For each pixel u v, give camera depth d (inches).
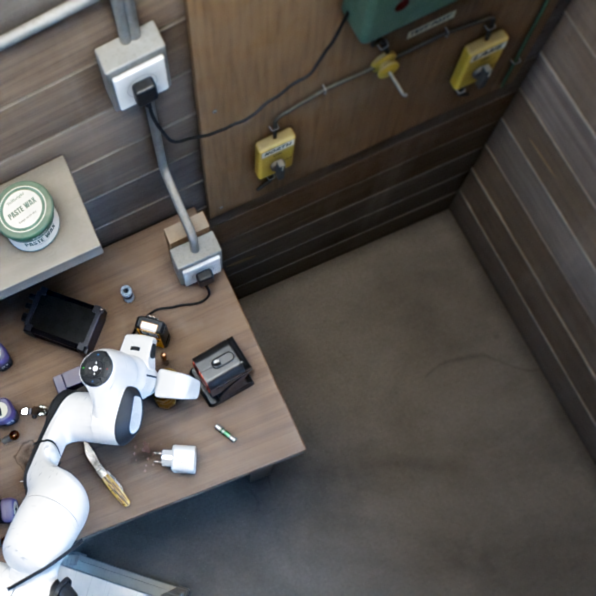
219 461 67.62
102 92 52.21
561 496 90.72
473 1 56.24
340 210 87.55
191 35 48.72
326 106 62.94
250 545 98.38
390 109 67.32
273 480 99.23
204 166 65.27
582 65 64.55
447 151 82.54
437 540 93.10
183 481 68.06
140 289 72.55
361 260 101.89
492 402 94.56
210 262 65.67
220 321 70.03
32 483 53.38
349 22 50.58
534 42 65.17
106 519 69.11
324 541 96.27
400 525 94.45
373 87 62.75
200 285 67.26
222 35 49.79
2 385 74.15
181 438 68.84
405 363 97.98
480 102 74.03
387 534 94.62
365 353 99.45
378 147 75.41
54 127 53.99
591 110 65.75
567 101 68.22
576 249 76.17
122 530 102.83
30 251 56.16
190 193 70.57
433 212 99.44
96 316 70.62
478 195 91.05
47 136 54.69
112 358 56.45
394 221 97.40
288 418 66.86
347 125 67.29
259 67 54.54
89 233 55.48
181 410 69.34
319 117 64.23
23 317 73.29
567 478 90.93
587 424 88.19
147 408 70.15
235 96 56.90
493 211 89.14
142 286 72.56
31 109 51.24
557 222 77.45
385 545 94.44
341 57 57.01
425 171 85.62
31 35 44.91
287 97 59.56
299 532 97.21
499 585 90.53
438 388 96.42
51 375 73.10
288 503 98.22
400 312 99.35
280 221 84.39
